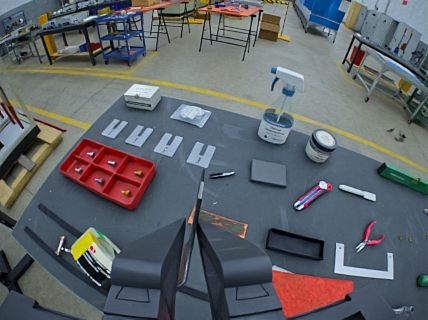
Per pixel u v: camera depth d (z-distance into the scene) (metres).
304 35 4.982
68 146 1.623
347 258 0.374
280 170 0.517
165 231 0.100
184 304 0.314
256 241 0.405
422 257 0.343
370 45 2.739
